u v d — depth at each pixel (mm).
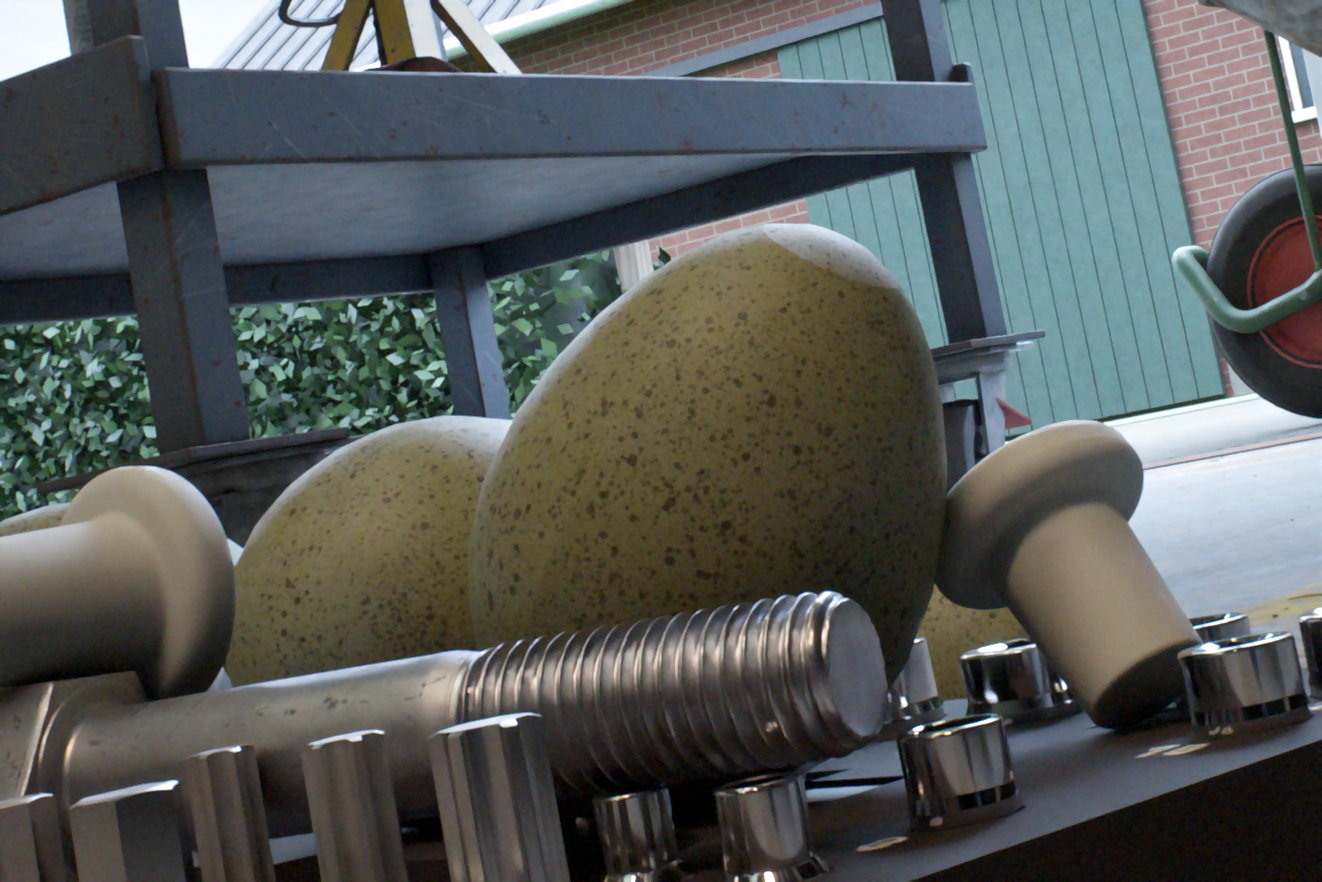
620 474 325
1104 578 343
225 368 1222
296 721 306
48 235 1554
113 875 261
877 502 329
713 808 340
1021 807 292
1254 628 844
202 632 335
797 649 282
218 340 1223
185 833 268
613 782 295
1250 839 289
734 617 289
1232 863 287
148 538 339
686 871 291
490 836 258
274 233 1749
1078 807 285
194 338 1211
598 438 328
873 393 330
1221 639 356
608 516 324
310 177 1529
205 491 1234
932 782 289
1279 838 292
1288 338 3875
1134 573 345
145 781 312
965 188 1808
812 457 324
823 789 350
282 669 370
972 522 347
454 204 1783
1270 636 323
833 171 1887
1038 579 346
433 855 357
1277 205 3854
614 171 1776
